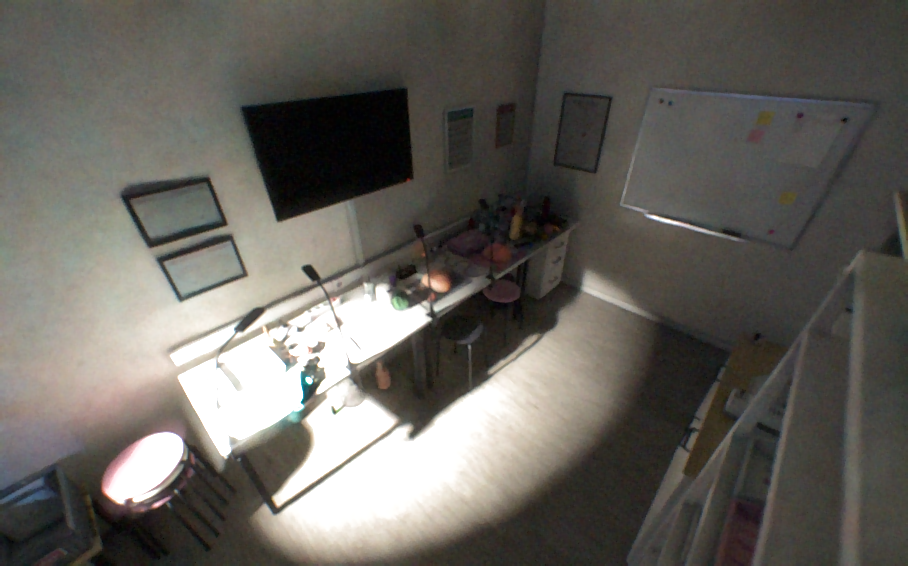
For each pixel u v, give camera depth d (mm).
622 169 3021
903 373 437
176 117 1513
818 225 2345
